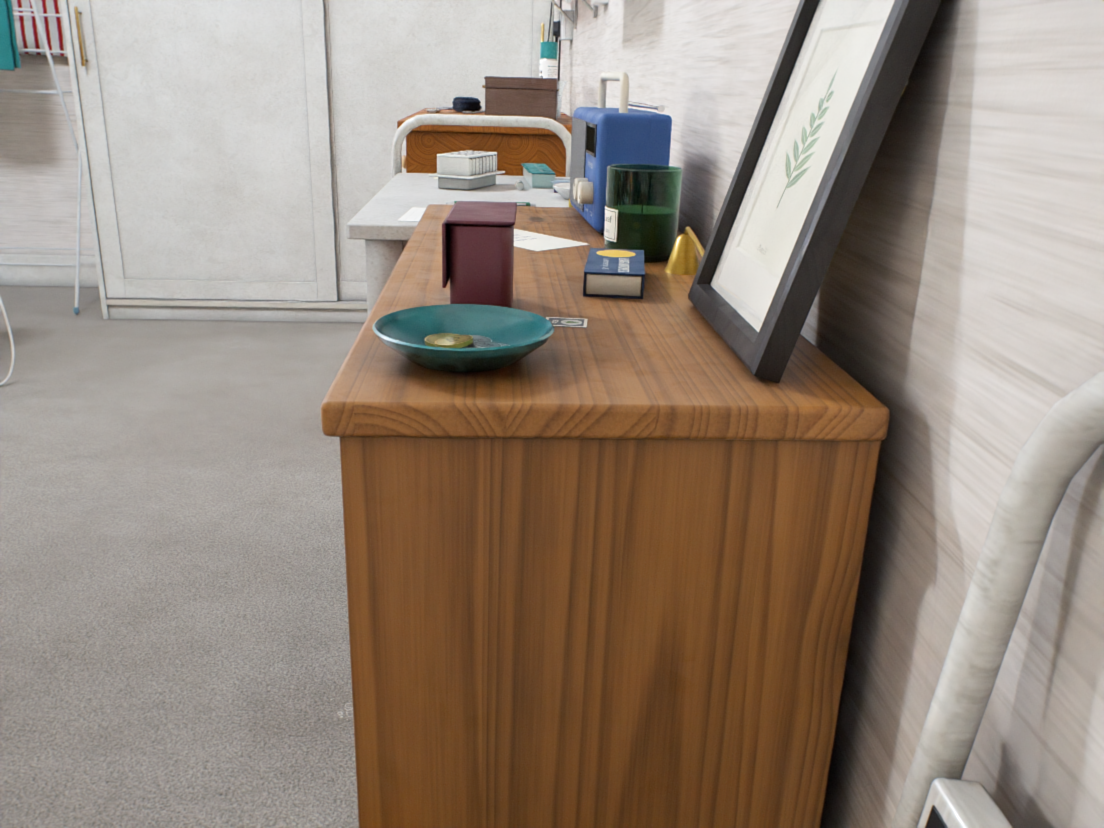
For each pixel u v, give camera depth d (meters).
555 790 0.596
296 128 3.576
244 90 3.520
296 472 2.394
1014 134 0.431
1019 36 0.428
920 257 0.526
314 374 3.168
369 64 3.539
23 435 2.574
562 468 0.522
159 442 2.556
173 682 1.564
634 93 1.622
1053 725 0.397
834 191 0.513
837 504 0.539
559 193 1.672
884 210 0.575
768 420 0.510
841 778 0.636
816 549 0.548
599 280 0.747
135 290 3.741
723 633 0.564
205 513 2.159
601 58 2.140
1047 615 0.402
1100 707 0.367
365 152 3.645
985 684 0.401
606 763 0.591
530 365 0.568
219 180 3.624
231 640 1.684
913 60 0.492
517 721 0.577
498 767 0.588
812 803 0.611
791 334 0.539
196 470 2.387
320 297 3.791
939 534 0.500
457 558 0.537
